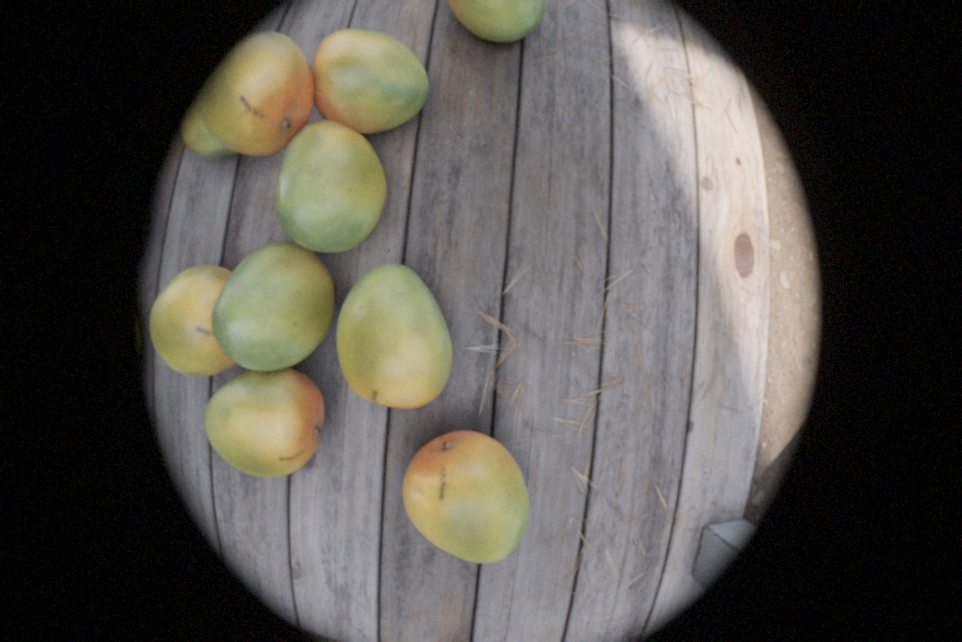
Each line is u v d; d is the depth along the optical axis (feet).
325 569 1.302
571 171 1.385
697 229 1.396
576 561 1.311
